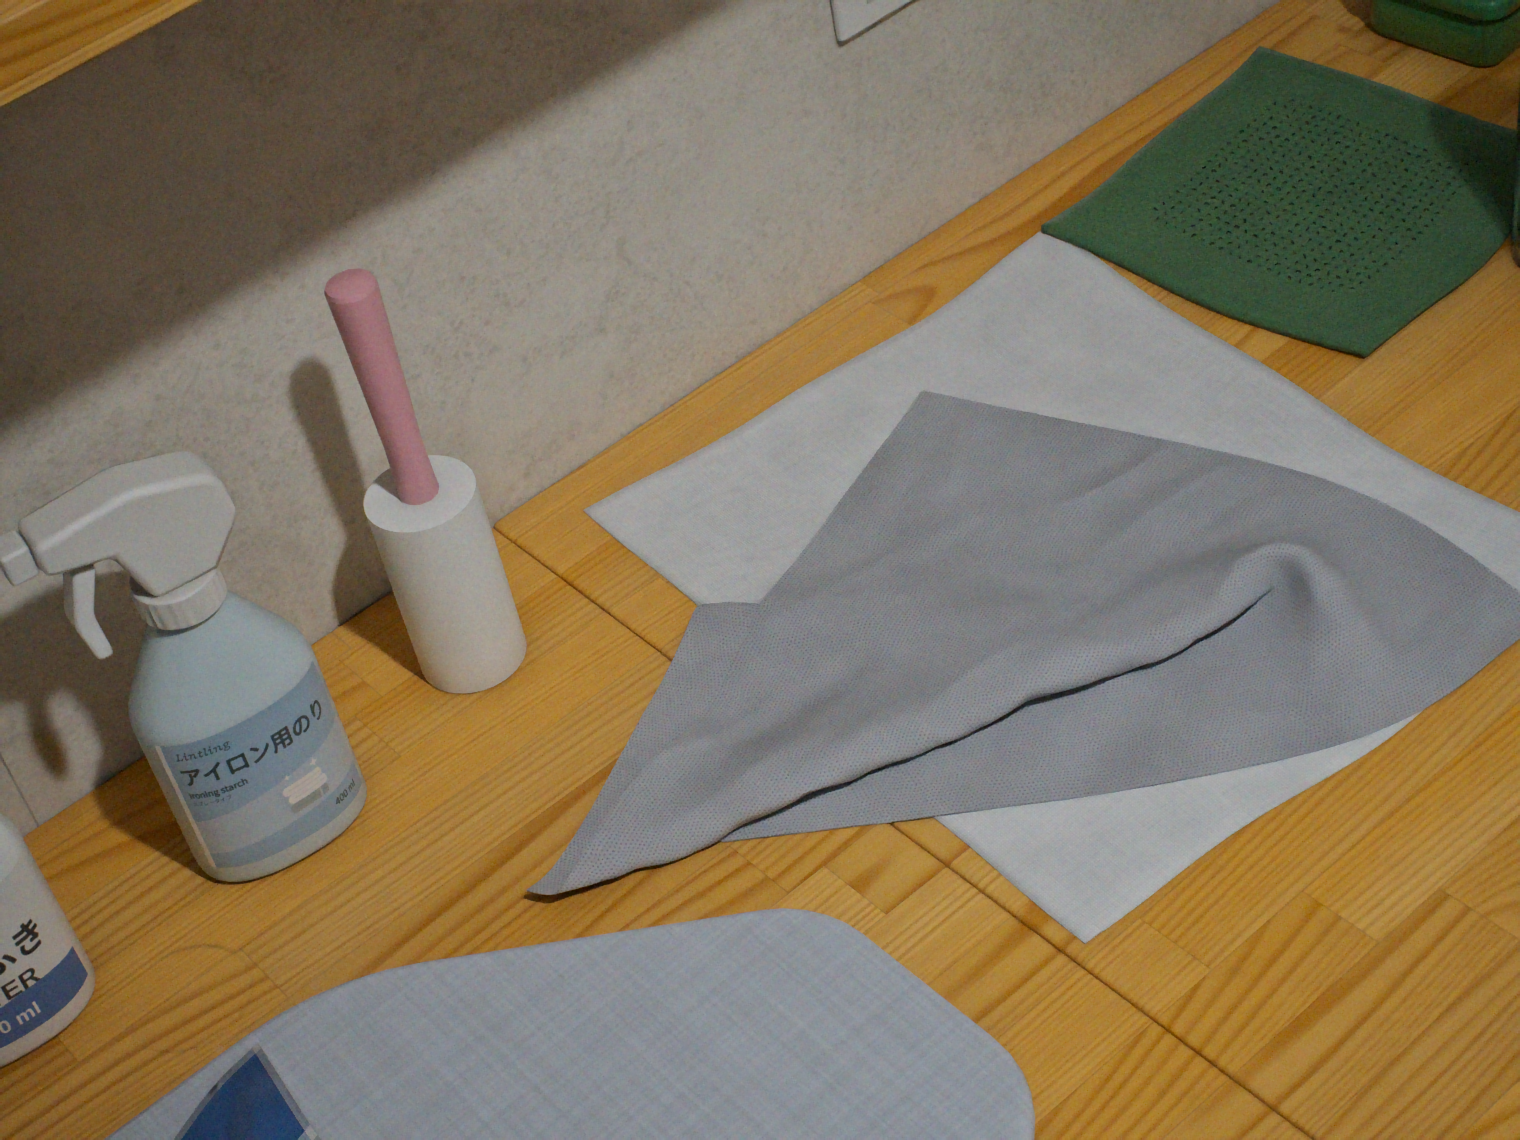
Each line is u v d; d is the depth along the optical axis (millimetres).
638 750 1104
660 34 1162
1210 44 1437
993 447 1211
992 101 1336
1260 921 986
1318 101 1370
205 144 1028
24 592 1071
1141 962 981
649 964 977
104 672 1119
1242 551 1101
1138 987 973
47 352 1024
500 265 1162
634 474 1242
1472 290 1242
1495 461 1152
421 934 1049
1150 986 972
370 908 1064
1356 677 1061
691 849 1053
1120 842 1025
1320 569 1083
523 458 1229
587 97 1150
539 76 1126
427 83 1087
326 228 1087
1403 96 1361
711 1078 933
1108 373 1240
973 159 1347
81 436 1053
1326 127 1353
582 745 1113
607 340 1230
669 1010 959
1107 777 1050
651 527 1210
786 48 1219
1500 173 1298
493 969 987
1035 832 1036
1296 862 1004
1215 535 1143
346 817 1092
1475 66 1379
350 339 1027
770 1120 916
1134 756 1056
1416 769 1029
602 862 1044
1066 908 1005
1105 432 1206
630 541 1205
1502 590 1090
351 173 1083
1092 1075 947
